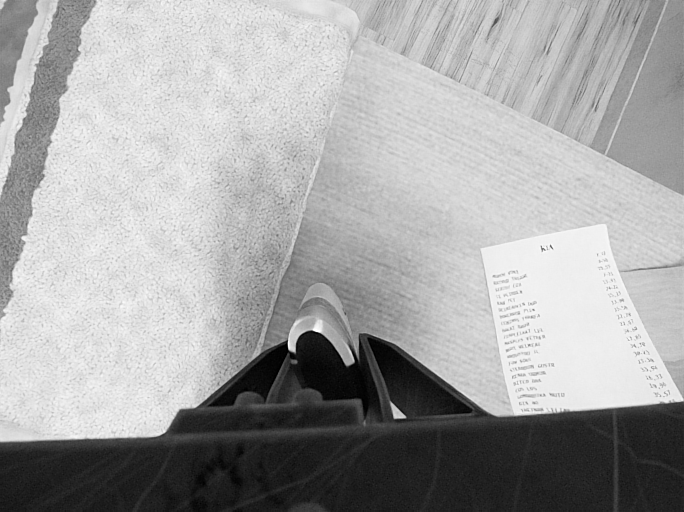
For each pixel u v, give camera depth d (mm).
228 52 114
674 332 129
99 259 112
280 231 112
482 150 137
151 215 113
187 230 114
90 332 113
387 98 134
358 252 135
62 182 111
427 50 850
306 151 114
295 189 113
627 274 139
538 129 139
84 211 112
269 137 115
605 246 141
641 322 132
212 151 114
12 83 109
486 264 137
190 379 113
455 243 137
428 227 136
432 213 136
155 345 114
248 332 110
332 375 63
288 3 115
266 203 112
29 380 111
